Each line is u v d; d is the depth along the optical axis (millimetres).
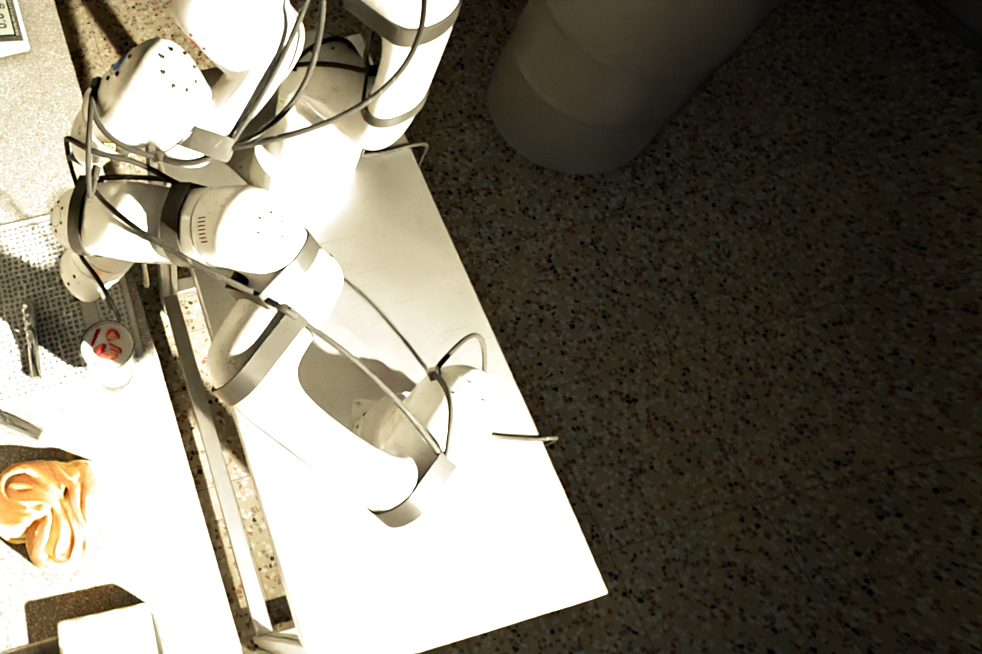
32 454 1042
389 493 710
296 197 1112
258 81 698
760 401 1972
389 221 1140
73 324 1110
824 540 1844
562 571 953
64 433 1052
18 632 959
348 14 2465
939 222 2157
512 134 2200
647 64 1771
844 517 1864
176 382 2009
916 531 1856
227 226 696
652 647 1757
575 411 1969
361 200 1154
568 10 1817
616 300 2083
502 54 2201
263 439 1019
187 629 958
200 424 1826
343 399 1038
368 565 958
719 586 1805
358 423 990
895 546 1842
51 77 1280
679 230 2160
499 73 2194
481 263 2129
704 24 1650
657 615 1783
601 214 2182
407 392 1041
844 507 1872
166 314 2079
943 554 1840
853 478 1898
